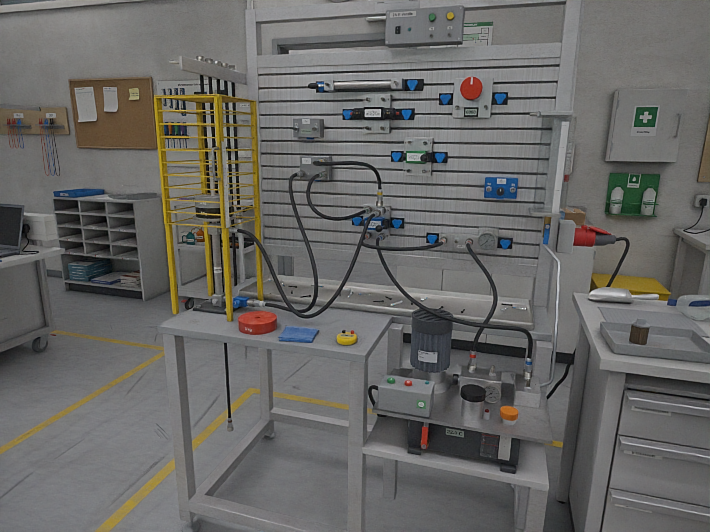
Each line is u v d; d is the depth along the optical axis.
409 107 1.763
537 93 1.629
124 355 3.195
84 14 4.189
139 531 1.756
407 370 1.637
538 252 1.748
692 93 3.037
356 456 1.446
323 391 2.765
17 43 4.468
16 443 2.254
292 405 2.613
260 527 1.628
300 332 1.483
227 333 1.488
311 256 1.504
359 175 1.878
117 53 4.182
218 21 3.845
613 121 3.107
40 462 2.124
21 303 3.055
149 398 2.665
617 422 1.283
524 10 3.202
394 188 1.849
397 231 1.885
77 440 2.284
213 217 1.582
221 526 1.784
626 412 1.265
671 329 1.360
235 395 2.708
